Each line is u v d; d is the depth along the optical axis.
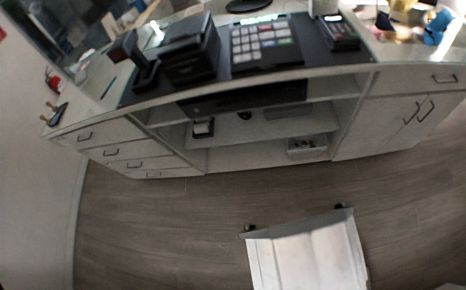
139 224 1.275
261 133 0.942
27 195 0.907
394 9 0.512
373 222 0.969
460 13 0.657
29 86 1.008
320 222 0.409
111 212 1.372
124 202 1.396
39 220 0.966
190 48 0.409
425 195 0.933
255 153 1.257
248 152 1.271
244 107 0.592
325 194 1.132
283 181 1.235
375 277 0.798
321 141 1.101
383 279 0.775
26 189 0.910
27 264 0.665
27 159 0.974
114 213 1.361
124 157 0.943
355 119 0.682
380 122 0.706
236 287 0.955
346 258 0.365
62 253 1.092
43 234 0.960
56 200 1.224
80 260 1.170
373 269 0.827
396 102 0.576
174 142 0.907
